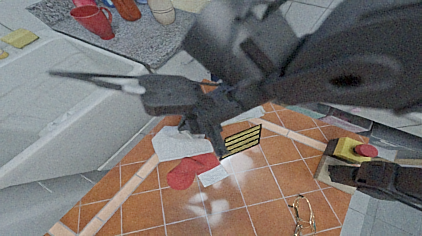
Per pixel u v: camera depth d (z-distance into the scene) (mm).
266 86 92
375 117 626
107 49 486
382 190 202
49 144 345
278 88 88
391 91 62
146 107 100
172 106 108
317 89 74
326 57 61
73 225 302
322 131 388
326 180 319
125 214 310
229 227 297
